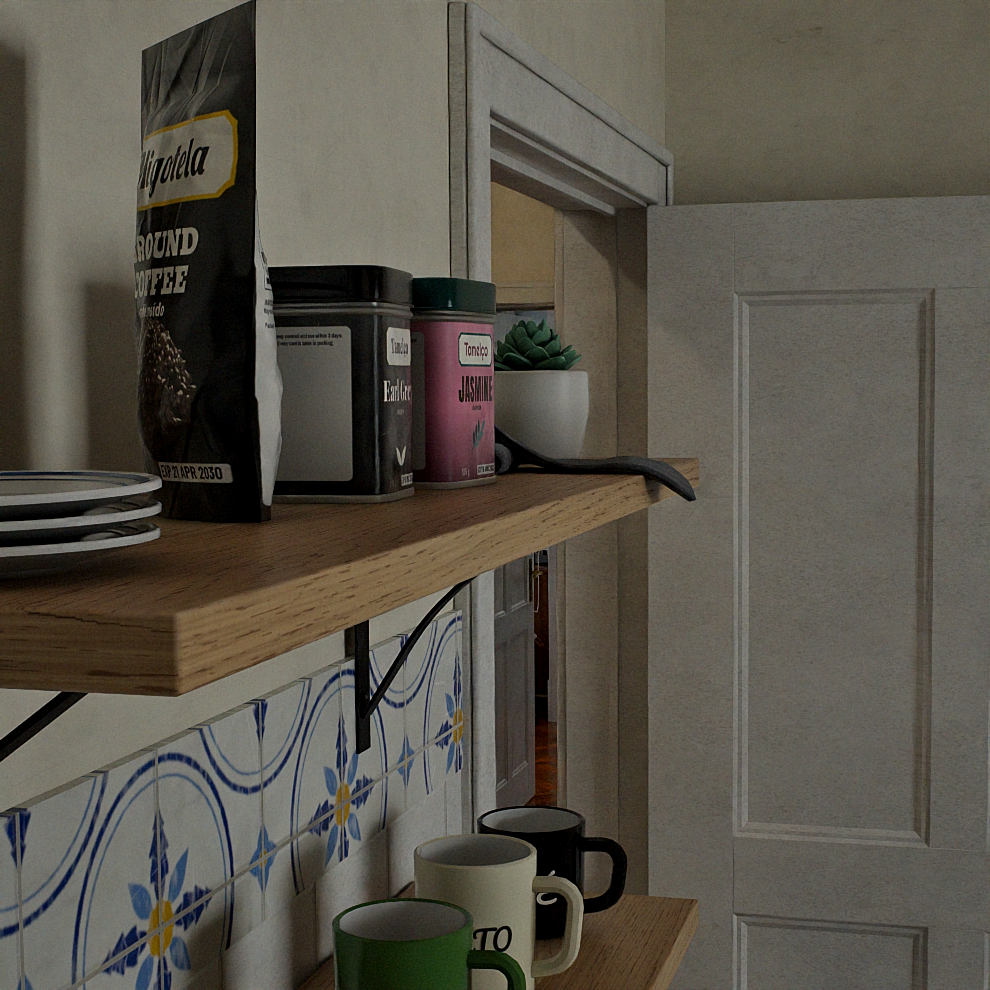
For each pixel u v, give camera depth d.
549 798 7.389
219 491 0.703
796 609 2.279
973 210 2.175
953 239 2.184
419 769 1.354
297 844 1.106
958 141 2.362
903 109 2.379
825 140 2.411
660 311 2.293
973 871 2.230
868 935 2.282
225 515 0.703
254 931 1.044
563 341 2.386
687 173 2.467
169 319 0.710
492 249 6.184
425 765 1.369
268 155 1.068
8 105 0.777
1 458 0.775
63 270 0.827
